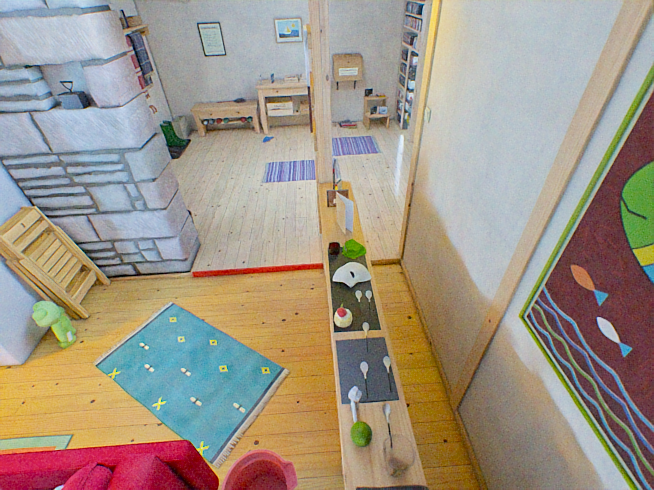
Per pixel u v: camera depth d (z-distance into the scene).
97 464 1.221
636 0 0.744
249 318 2.639
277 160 4.810
